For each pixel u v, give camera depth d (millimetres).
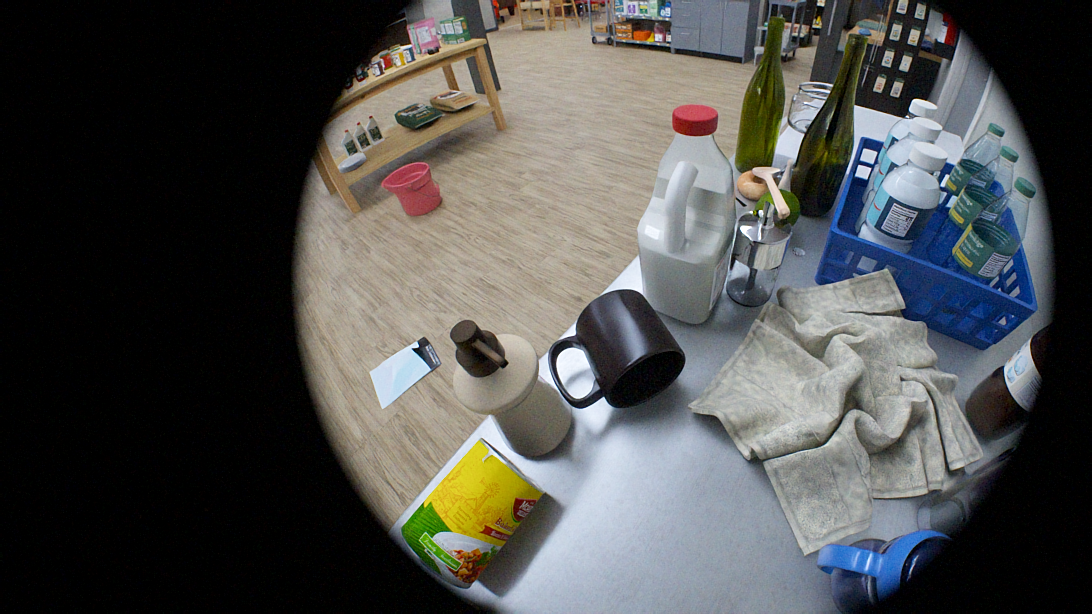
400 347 1409
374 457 1069
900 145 433
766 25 4359
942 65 1972
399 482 1022
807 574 249
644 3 4761
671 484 304
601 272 1743
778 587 244
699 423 344
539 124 3093
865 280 422
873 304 420
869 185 582
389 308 1562
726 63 4670
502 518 234
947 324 403
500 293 1640
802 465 283
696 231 345
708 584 247
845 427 284
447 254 1837
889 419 299
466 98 2787
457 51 2329
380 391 1256
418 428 1166
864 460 278
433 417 1200
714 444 329
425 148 2829
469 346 211
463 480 236
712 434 336
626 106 3387
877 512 280
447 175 2463
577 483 302
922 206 362
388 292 1635
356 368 1321
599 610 232
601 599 238
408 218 2085
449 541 207
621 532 275
